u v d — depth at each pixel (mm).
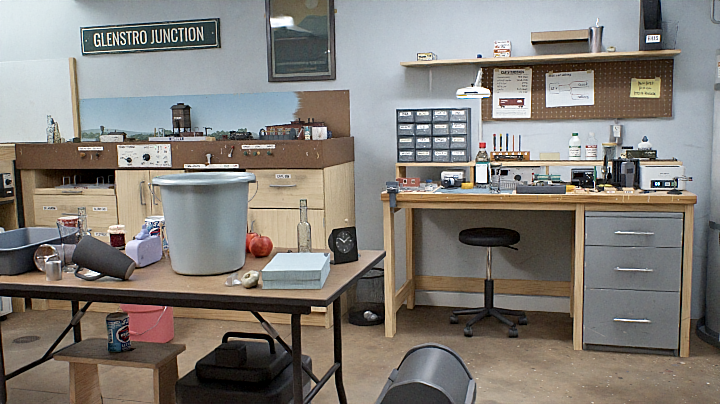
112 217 4065
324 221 3719
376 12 4101
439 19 4006
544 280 4018
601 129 3839
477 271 4127
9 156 4134
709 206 3738
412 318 3955
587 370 3089
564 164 3561
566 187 3364
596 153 3603
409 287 4091
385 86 4141
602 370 3085
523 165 3618
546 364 3175
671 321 3211
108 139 4062
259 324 3902
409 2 4041
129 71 4599
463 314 3800
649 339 3247
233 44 4374
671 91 3699
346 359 3299
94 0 4605
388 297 3595
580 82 3817
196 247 1836
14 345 3621
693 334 3560
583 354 3297
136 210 4014
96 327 3913
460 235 3664
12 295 1883
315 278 1687
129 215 4031
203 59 4443
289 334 3708
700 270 3789
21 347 3585
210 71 4440
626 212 3207
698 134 3709
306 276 1688
